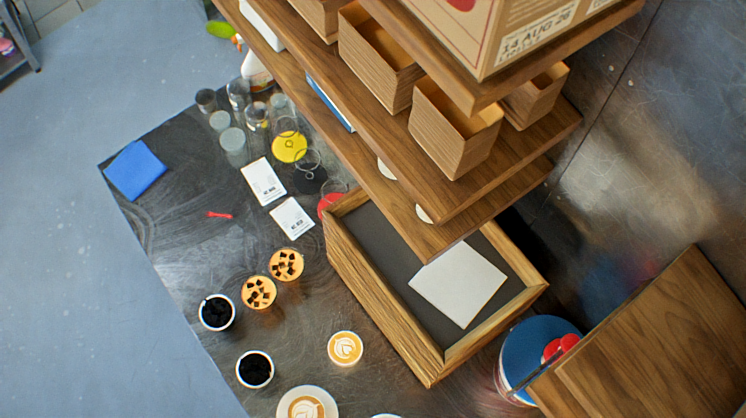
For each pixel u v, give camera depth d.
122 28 3.226
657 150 0.955
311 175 1.889
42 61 3.138
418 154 1.034
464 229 1.191
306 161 1.912
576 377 0.897
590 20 0.744
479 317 1.408
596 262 1.319
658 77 0.860
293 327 1.713
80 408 2.433
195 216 1.831
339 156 1.271
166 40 3.191
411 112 0.963
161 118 2.998
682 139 0.888
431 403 1.642
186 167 1.893
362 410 1.630
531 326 1.531
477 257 1.462
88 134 2.955
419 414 1.630
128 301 2.633
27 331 2.550
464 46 0.679
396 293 1.417
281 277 1.654
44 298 2.617
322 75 1.091
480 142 0.911
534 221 1.464
